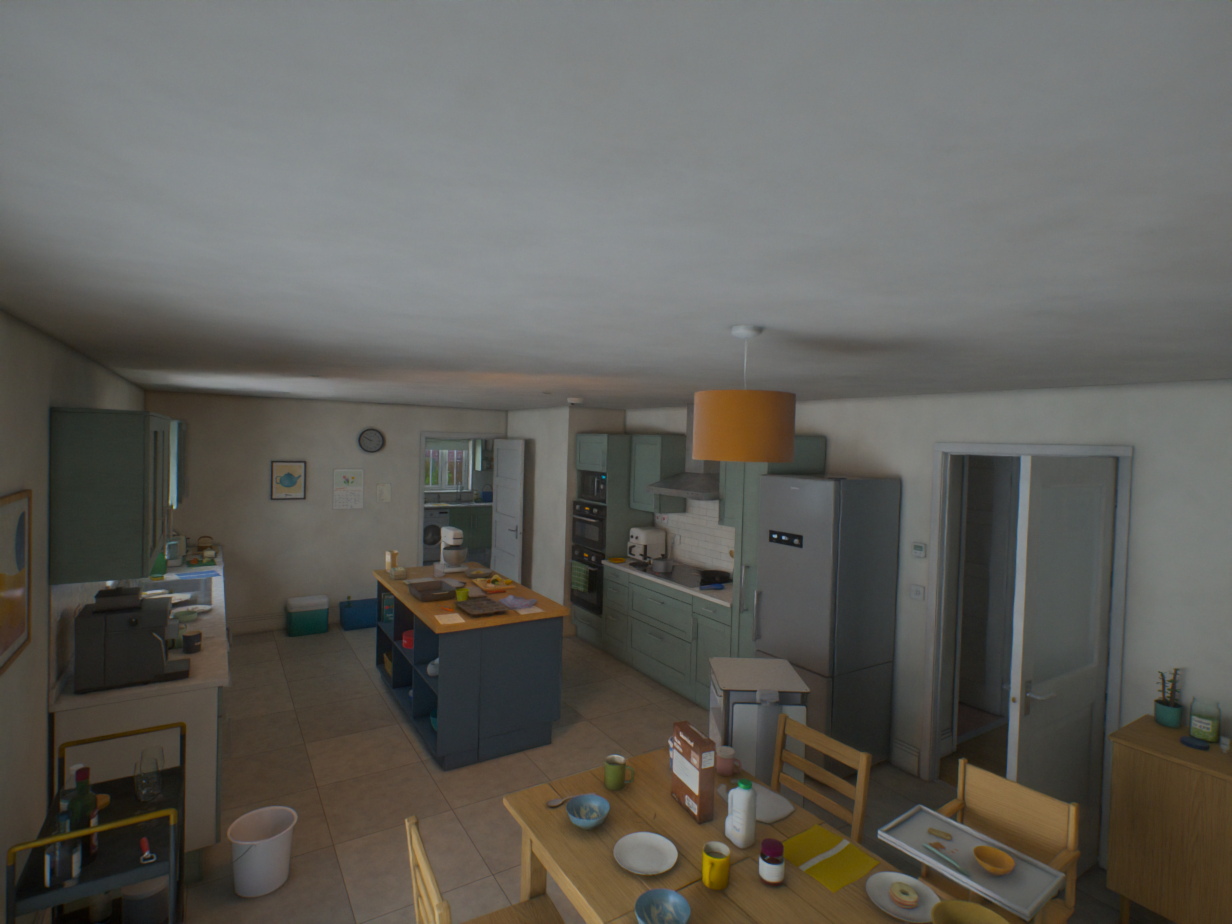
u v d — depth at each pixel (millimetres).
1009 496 4837
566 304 1637
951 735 4240
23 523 2123
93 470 2587
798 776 2924
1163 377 2771
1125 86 601
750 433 1745
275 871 2788
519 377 3611
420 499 7212
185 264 1350
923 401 3940
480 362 2948
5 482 1988
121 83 647
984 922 1667
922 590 3924
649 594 5367
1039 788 2776
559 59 585
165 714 2749
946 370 2747
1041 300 1447
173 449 5052
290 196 943
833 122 683
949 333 1884
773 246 1113
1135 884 2637
